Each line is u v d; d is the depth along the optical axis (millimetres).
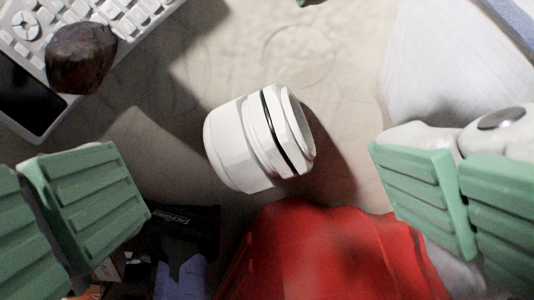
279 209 279
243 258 289
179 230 289
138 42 187
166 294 252
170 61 211
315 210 281
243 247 283
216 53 209
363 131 263
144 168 280
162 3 169
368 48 211
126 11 170
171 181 293
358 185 311
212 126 202
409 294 227
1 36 168
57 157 52
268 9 190
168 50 205
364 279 230
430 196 51
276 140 190
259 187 210
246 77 223
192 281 266
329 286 213
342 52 213
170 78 220
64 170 51
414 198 61
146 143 260
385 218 315
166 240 288
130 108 235
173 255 279
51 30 172
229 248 380
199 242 289
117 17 172
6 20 163
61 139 251
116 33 177
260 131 190
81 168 57
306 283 213
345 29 201
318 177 300
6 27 166
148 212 75
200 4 186
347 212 297
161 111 239
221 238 364
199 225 295
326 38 205
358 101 242
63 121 239
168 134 255
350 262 240
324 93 236
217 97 234
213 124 202
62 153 54
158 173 285
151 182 293
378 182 310
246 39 204
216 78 223
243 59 214
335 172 296
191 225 293
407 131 63
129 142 258
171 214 299
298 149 191
